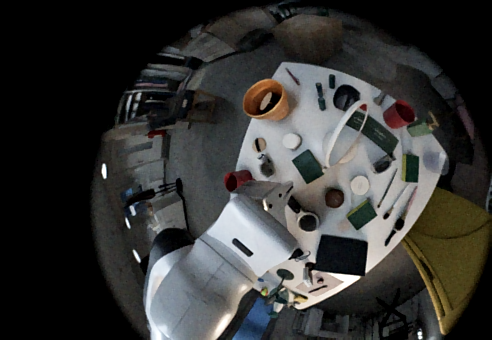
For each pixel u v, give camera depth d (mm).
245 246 87
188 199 2090
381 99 201
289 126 365
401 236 367
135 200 816
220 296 68
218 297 66
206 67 768
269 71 776
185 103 611
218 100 1071
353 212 386
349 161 352
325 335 1409
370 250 437
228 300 72
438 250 277
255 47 537
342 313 2032
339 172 376
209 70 812
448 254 183
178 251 109
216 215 1854
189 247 132
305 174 383
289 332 1670
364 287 1483
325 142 346
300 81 279
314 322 1718
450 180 505
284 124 367
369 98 236
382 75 443
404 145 256
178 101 615
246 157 458
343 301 1780
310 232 470
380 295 1466
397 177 308
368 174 345
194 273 66
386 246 387
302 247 537
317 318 1826
